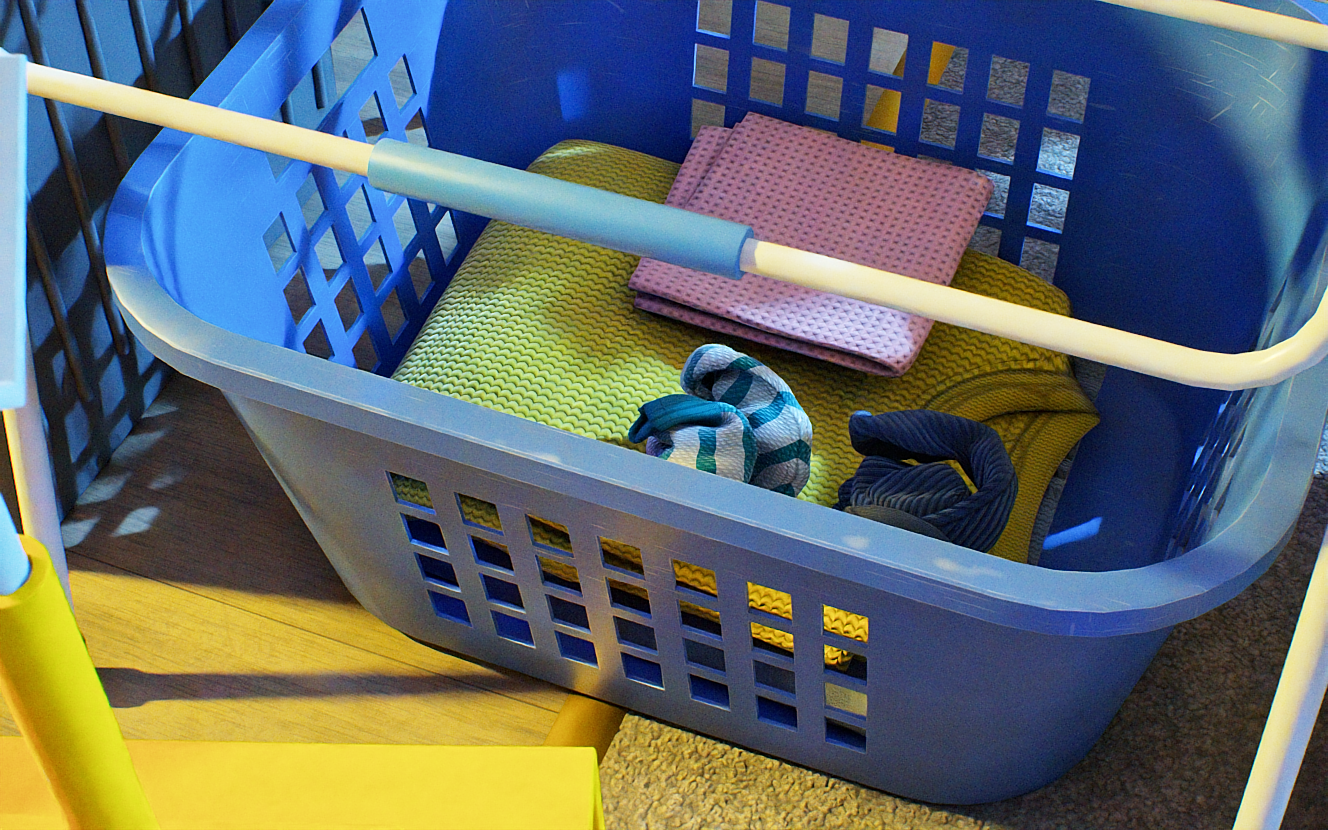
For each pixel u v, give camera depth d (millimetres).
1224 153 1088
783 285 1084
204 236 979
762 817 1001
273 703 1053
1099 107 1110
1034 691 876
